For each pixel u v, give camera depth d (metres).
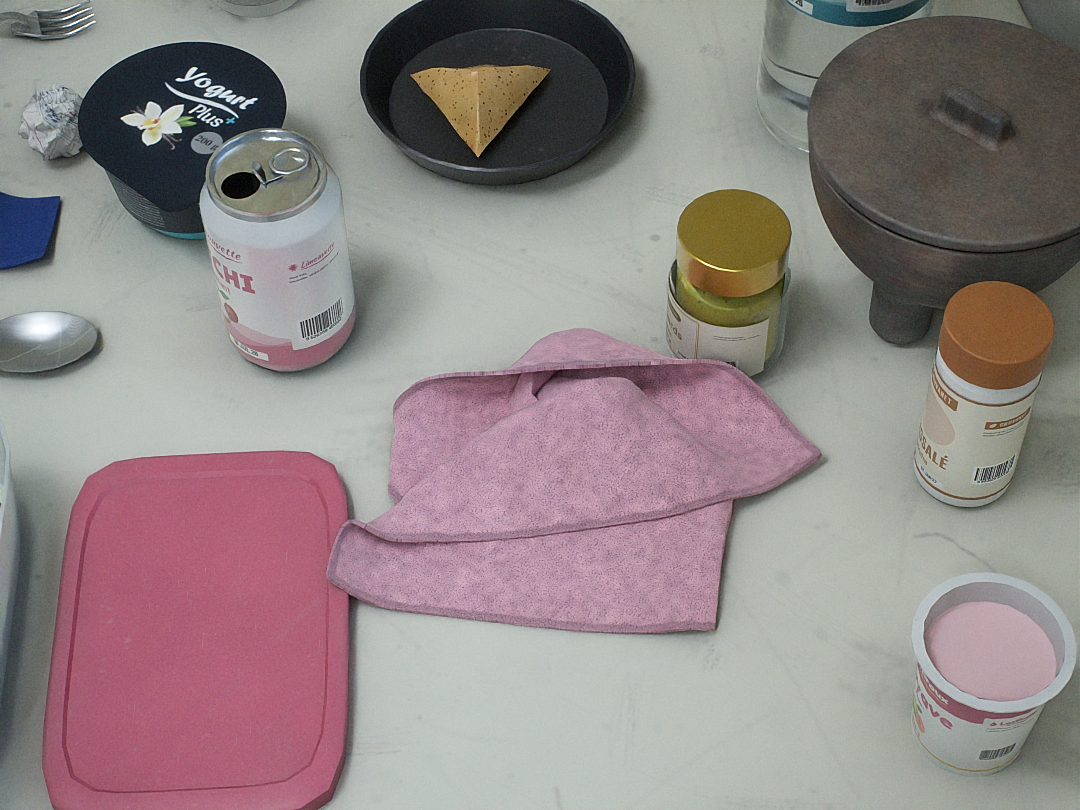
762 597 0.910
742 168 1.079
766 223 0.941
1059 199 0.895
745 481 0.938
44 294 1.030
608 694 0.880
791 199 1.064
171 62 1.049
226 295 0.956
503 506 0.926
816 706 0.874
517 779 0.854
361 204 1.066
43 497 0.950
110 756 0.853
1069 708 0.872
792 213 1.058
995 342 0.858
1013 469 0.928
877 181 0.903
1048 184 0.900
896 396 0.981
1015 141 0.917
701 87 1.119
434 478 0.934
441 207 1.064
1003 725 0.812
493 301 1.023
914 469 0.947
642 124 1.101
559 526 0.922
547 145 1.086
